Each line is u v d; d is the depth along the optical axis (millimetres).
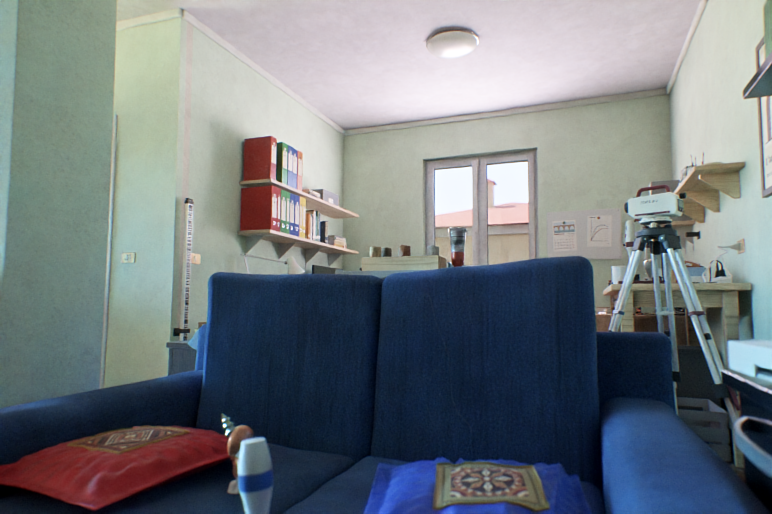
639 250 2230
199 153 3739
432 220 5651
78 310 1537
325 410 1335
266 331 1433
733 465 2634
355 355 1334
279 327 1418
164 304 3466
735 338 2646
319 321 1386
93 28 1616
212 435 1108
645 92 4917
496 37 3952
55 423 1116
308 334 1390
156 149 3598
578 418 1122
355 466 1148
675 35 3946
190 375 1564
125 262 3607
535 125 5274
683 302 2753
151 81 3662
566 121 5171
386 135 5846
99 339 1600
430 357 1260
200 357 1720
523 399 1165
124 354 3549
